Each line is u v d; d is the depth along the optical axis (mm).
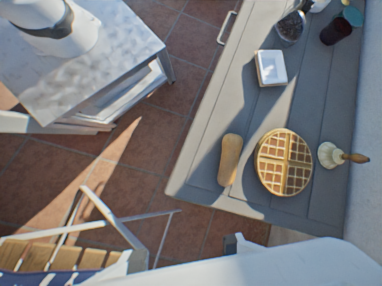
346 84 742
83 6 637
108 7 659
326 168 617
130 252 130
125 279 91
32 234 502
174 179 496
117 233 834
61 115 536
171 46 1146
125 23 659
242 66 642
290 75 683
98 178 871
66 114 550
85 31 571
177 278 91
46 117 524
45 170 830
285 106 642
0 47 542
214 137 551
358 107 751
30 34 472
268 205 540
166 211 850
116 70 607
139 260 122
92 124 725
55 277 410
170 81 1019
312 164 568
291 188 532
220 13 1308
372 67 762
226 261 103
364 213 569
